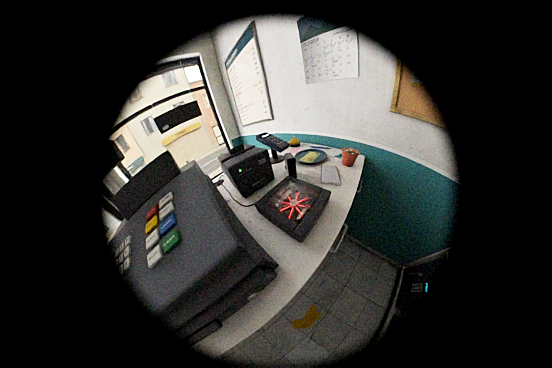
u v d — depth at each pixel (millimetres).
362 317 328
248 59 378
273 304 111
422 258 265
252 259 93
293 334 364
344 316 393
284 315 510
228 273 81
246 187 301
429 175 178
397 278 418
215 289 67
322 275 733
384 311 276
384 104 206
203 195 122
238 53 351
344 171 346
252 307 108
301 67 306
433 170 154
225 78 652
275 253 184
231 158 290
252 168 284
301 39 167
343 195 262
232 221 135
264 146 1066
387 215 474
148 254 53
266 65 381
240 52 340
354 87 246
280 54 283
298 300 602
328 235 191
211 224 98
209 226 96
